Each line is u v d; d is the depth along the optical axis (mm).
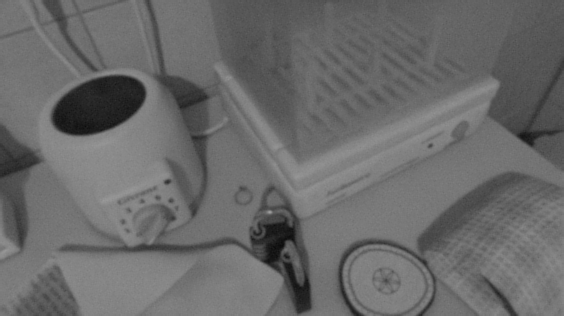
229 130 490
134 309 341
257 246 338
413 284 332
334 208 402
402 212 393
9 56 401
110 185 323
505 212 330
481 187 407
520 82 1013
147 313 340
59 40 415
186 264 349
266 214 312
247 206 411
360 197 409
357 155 351
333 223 390
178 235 392
